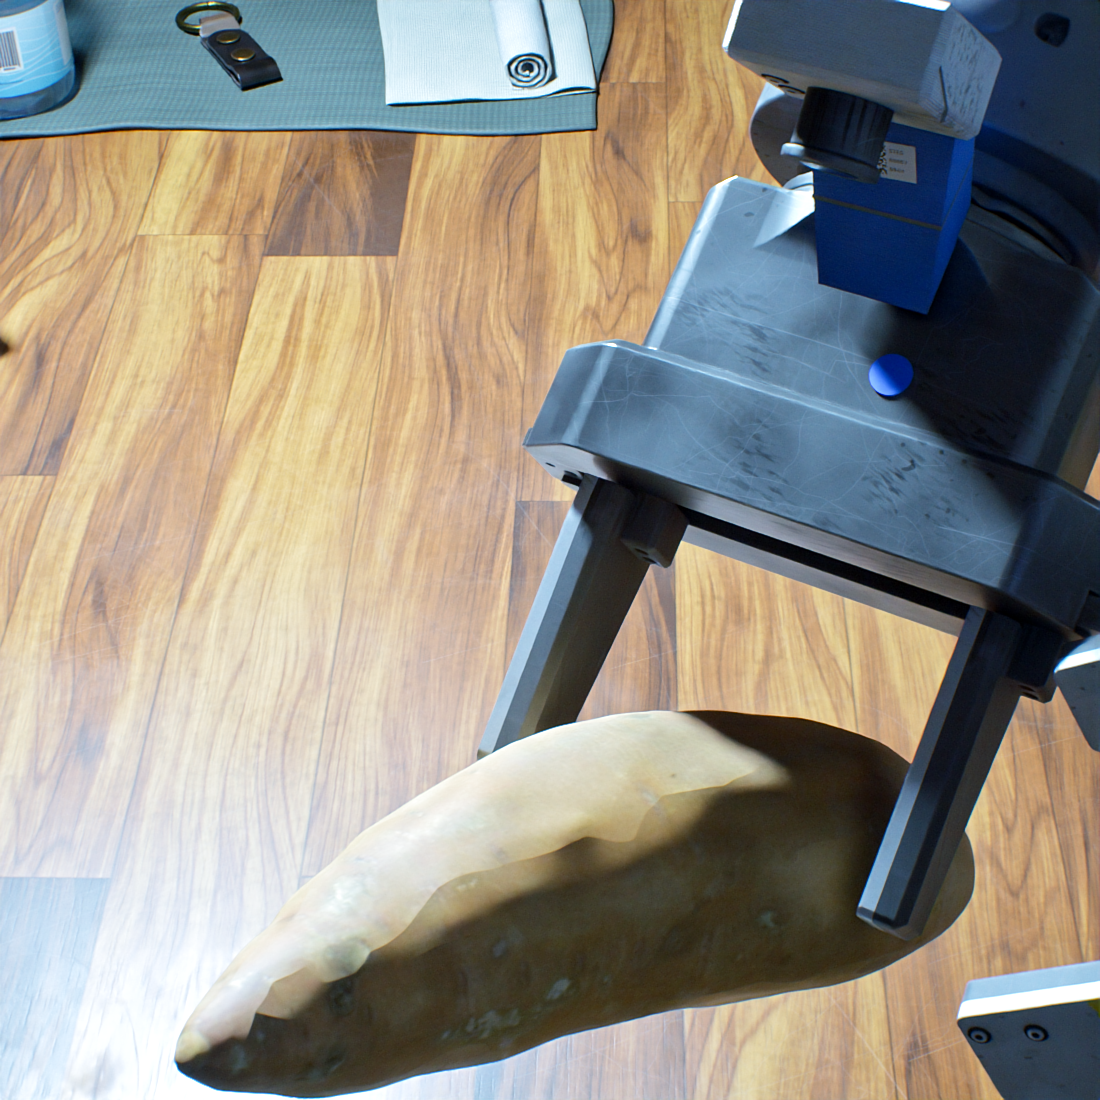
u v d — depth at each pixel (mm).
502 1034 359
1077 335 390
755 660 928
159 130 1292
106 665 937
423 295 1149
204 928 824
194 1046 320
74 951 817
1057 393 389
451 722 905
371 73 1335
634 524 425
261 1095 765
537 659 417
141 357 1113
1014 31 391
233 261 1180
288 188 1237
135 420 1072
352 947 339
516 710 417
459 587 970
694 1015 787
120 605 967
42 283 1168
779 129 431
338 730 903
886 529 387
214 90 1324
